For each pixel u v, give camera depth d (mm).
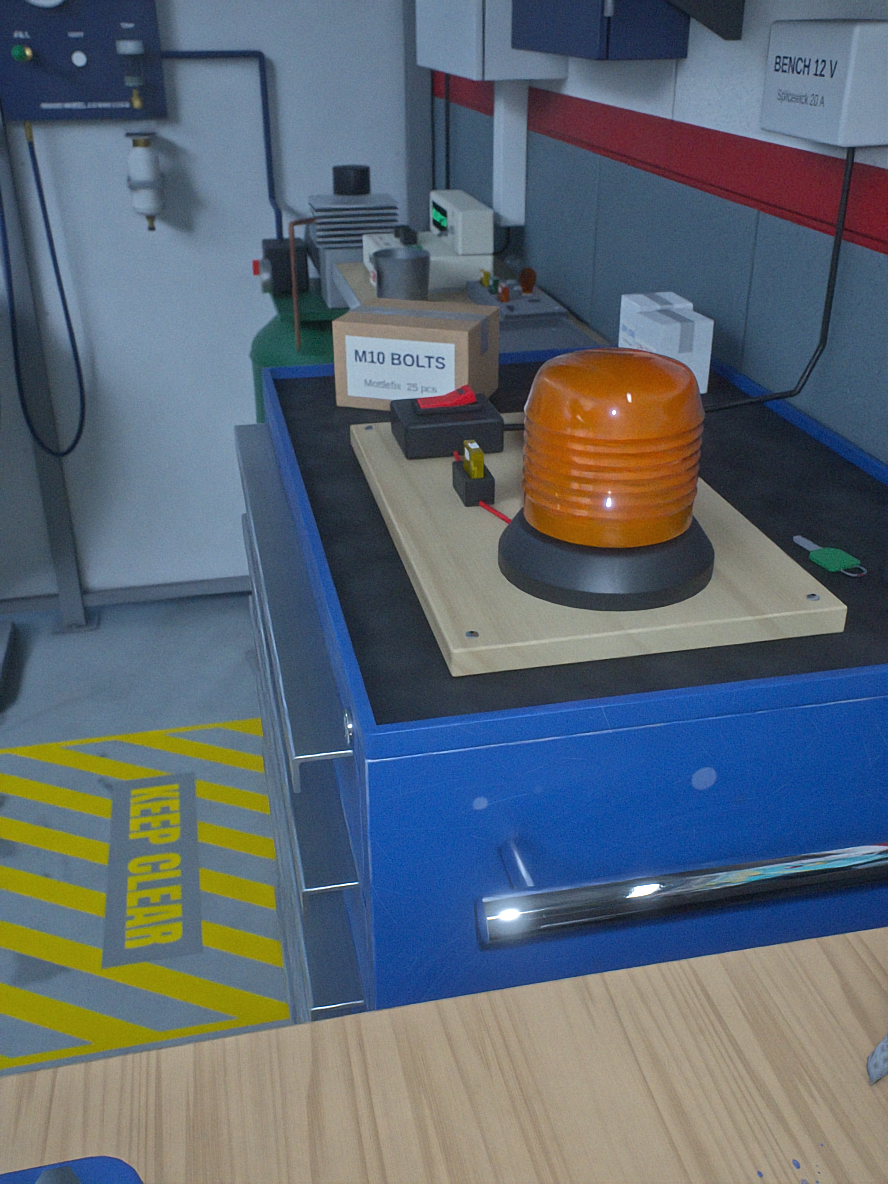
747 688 633
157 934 1841
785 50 915
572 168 1610
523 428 966
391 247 1863
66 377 2516
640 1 1192
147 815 2109
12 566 2672
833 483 923
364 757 606
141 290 2470
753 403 1002
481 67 1565
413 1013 523
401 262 1652
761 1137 467
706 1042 508
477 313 1094
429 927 660
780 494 903
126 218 2404
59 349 2488
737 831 677
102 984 1751
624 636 674
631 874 610
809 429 1028
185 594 2768
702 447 999
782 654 684
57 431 2561
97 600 2728
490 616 690
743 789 664
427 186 2474
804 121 897
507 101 1772
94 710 2423
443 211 1870
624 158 1421
